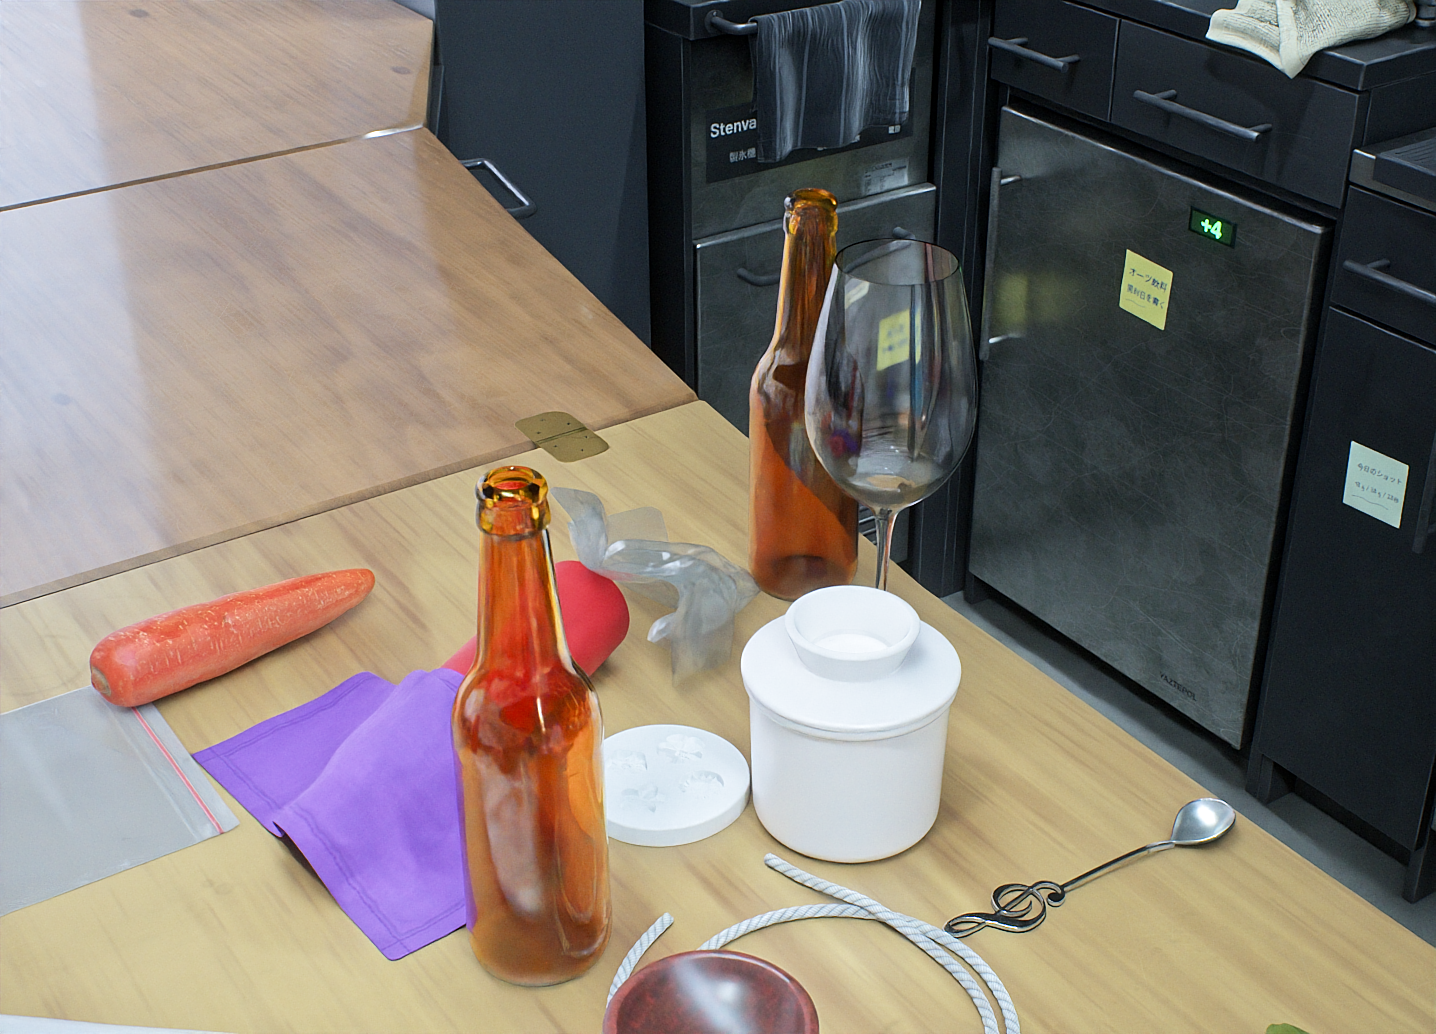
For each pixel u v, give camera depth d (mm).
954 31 2408
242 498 1160
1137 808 903
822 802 847
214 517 1140
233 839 884
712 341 2389
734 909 843
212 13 2084
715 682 993
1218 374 2253
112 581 1078
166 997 796
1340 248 2053
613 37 2202
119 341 1354
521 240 1518
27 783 920
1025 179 2437
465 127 2142
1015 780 922
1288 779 2421
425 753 856
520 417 1252
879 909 828
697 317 2363
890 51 2261
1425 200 1946
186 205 1584
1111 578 2514
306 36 2008
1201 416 2295
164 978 806
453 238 1521
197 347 1345
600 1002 794
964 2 2398
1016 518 2645
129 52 1958
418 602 1059
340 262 1479
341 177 1641
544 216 2248
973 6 2409
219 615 984
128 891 853
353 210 1574
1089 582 2553
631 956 810
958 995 797
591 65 2201
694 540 1117
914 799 857
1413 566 2091
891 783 843
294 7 2104
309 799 842
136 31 2024
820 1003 793
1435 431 2016
